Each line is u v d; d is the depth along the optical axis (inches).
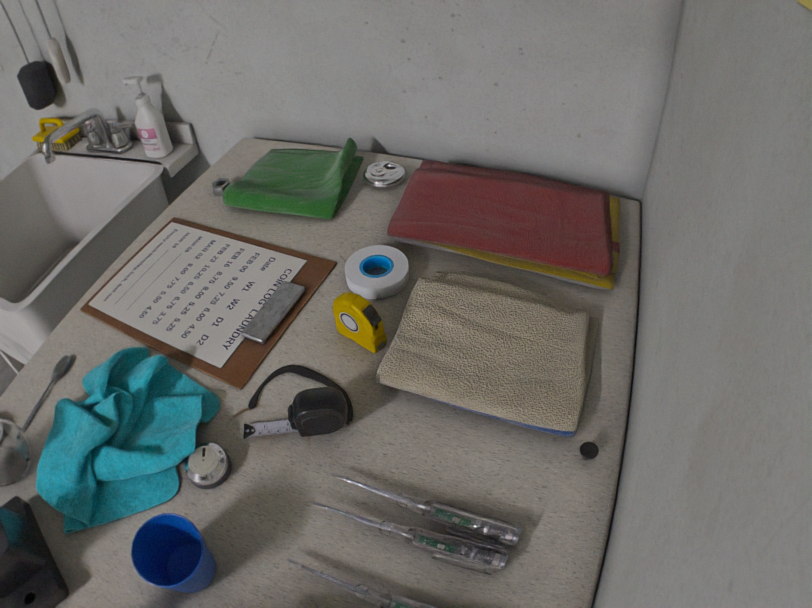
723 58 14.14
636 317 24.46
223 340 24.59
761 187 10.03
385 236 29.62
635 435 18.53
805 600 5.02
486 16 27.58
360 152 36.38
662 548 11.01
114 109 43.85
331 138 38.06
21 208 46.78
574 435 19.73
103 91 42.62
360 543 17.67
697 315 14.04
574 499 18.25
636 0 23.44
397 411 21.62
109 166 43.10
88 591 15.88
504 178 30.94
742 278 10.61
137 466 19.00
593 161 31.62
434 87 32.21
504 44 28.45
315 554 17.40
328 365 23.49
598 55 26.67
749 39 11.46
